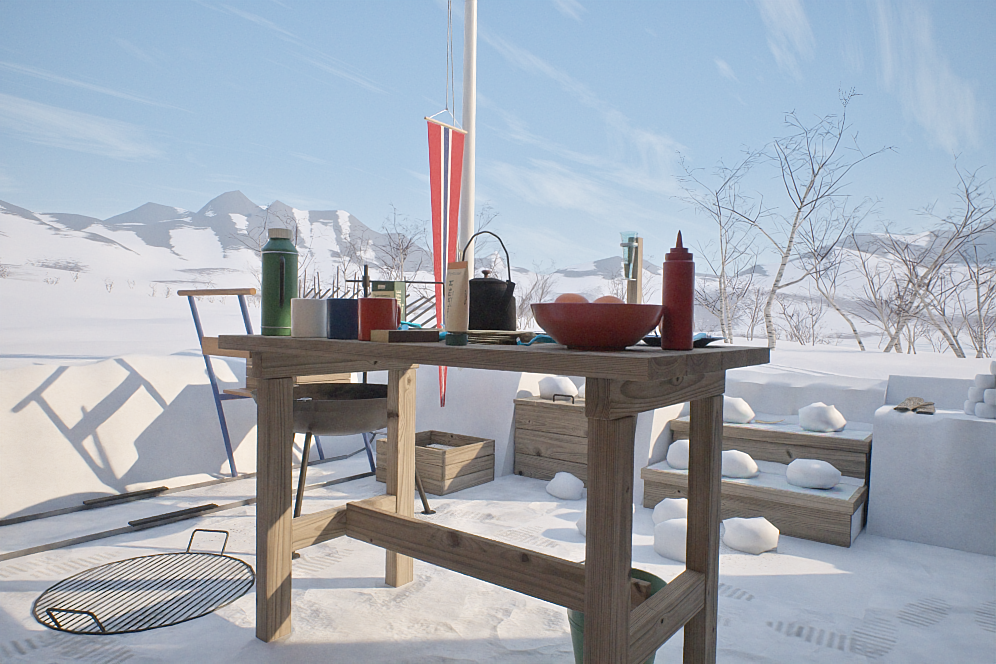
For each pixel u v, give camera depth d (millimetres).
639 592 1221
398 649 1531
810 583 1964
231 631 1601
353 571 1999
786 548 2271
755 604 1809
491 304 1546
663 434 2950
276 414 1554
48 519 2435
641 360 904
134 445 2809
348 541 2265
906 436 2440
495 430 3349
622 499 1016
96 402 2744
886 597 1866
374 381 3963
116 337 7867
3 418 2483
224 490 2892
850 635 1635
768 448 2734
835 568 2089
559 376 3636
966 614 1760
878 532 2425
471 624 1664
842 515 2295
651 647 1130
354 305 1379
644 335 1082
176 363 3082
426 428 3624
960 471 2305
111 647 1511
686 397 1218
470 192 3574
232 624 1637
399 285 1860
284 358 1569
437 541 1529
